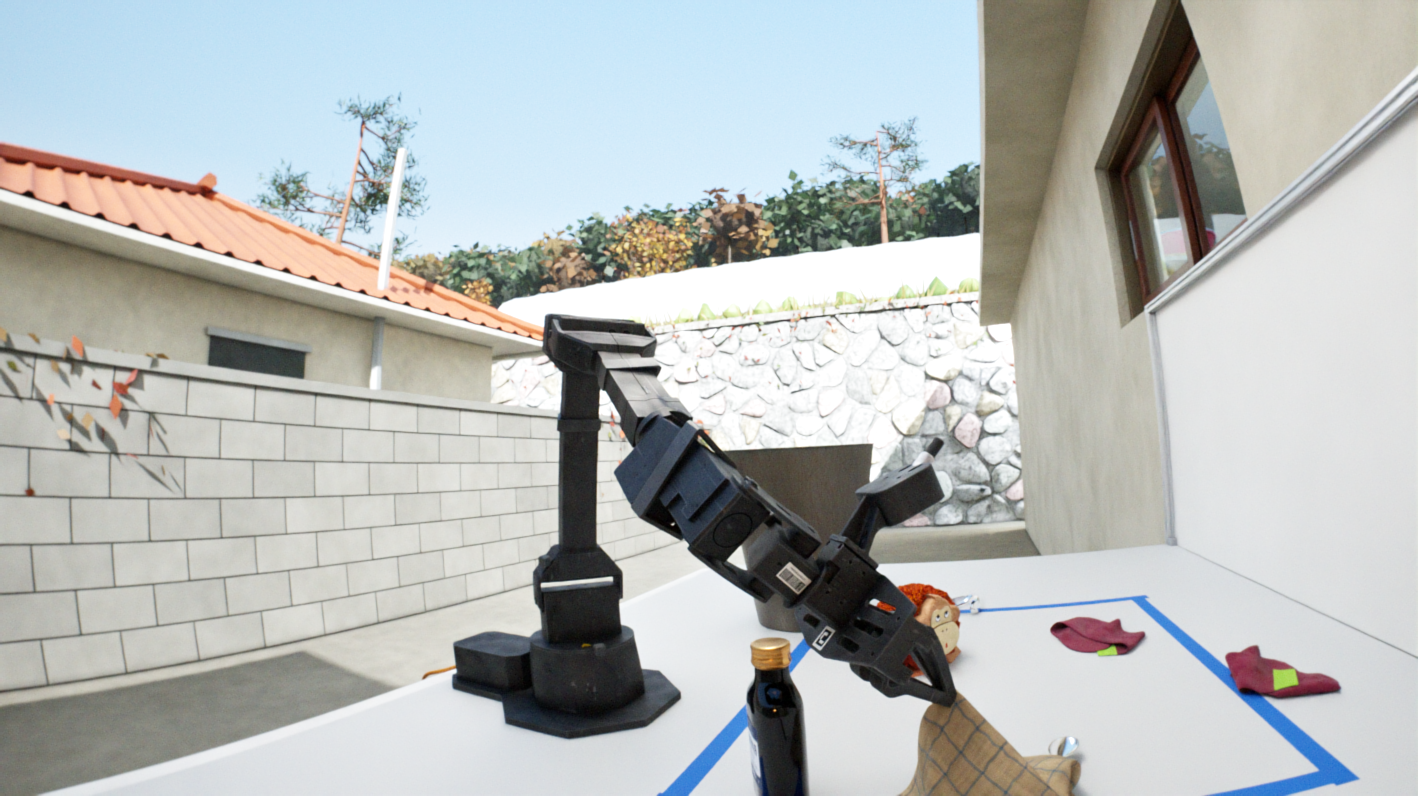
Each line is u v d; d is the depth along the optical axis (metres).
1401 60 0.437
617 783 0.429
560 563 0.605
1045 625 0.828
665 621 0.975
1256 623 0.660
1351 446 0.584
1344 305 0.586
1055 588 1.040
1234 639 0.625
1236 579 0.886
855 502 0.964
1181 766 0.380
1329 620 0.597
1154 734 0.444
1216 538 1.027
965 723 0.378
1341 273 0.585
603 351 0.526
